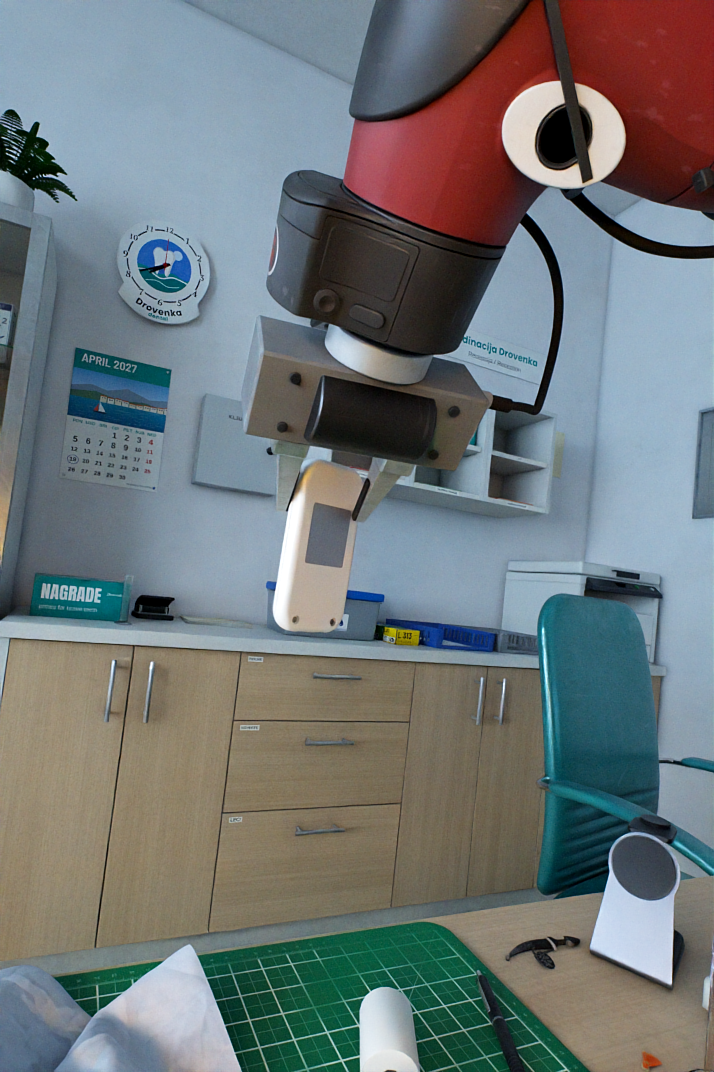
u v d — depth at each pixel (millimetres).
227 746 1594
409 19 206
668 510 2372
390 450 317
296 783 1674
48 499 1817
